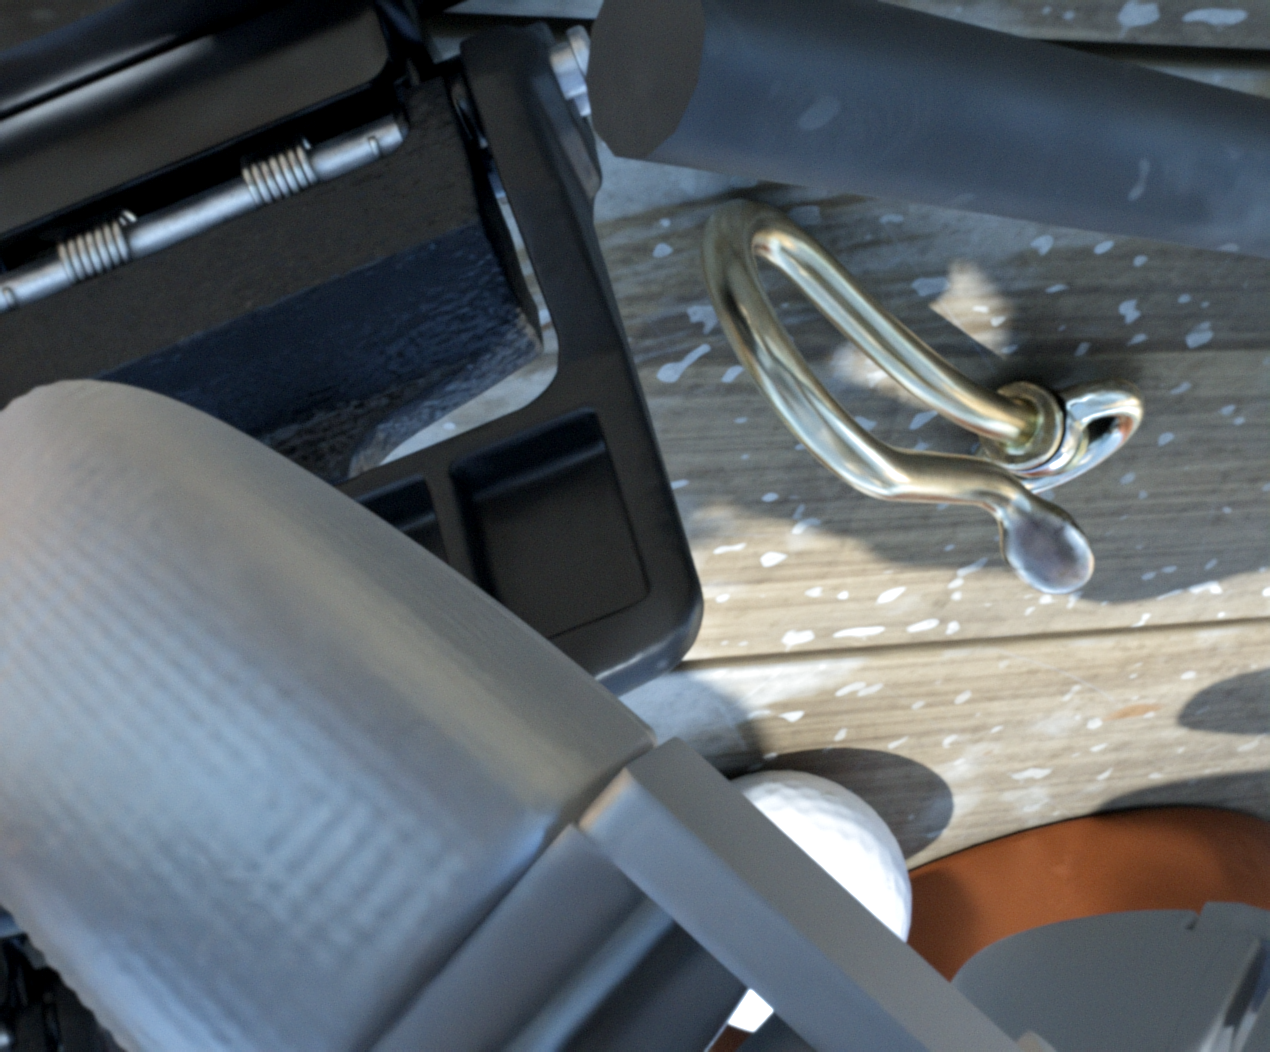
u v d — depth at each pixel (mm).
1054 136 201
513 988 98
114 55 232
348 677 98
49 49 229
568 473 211
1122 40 287
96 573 101
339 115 244
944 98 194
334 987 97
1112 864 460
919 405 337
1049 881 457
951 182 199
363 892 97
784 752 410
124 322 221
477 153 230
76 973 101
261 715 98
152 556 101
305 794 97
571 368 211
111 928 99
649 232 290
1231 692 443
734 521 347
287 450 225
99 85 233
